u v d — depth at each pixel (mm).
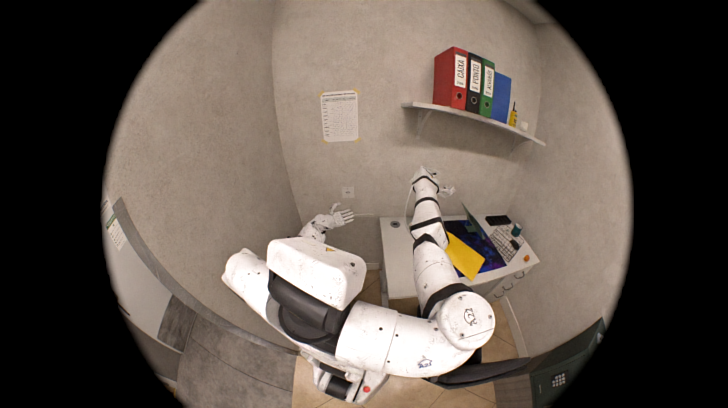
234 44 234
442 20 386
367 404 569
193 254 273
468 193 1094
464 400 451
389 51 561
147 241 105
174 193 209
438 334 149
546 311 519
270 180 771
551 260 618
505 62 462
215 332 784
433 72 619
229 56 250
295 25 409
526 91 542
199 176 306
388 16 414
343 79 659
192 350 458
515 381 294
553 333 342
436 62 535
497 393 357
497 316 1013
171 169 188
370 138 868
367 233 1317
